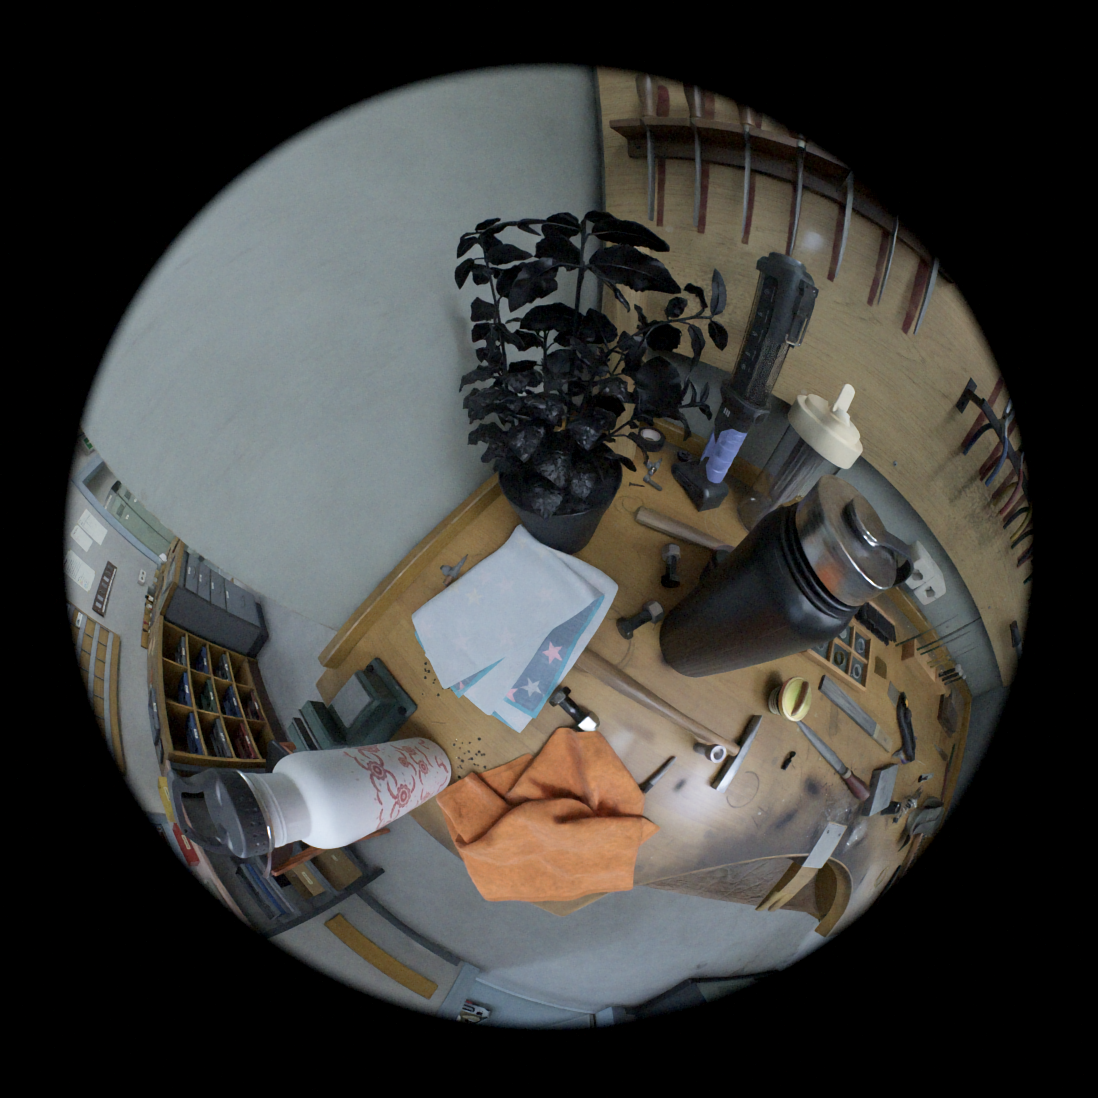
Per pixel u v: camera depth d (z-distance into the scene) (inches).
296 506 6.58
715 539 12.17
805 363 7.23
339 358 5.30
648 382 5.52
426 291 5.90
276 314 2.78
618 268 3.50
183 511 2.76
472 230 4.99
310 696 41.02
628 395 5.20
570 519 9.26
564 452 5.56
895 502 7.06
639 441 7.76
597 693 9.85
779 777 6.34
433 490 11.93
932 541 5.04
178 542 24.63
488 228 3.20
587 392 6.10
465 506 13.73
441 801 6.93
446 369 8.76
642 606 11.64
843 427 5.82
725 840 5.26
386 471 9.26
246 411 3.66
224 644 33.75
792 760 6.60
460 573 13.04
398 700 9.42
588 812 6.54
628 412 12.82
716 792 6.81
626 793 6.87
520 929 14.34
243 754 20.69
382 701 8.36
